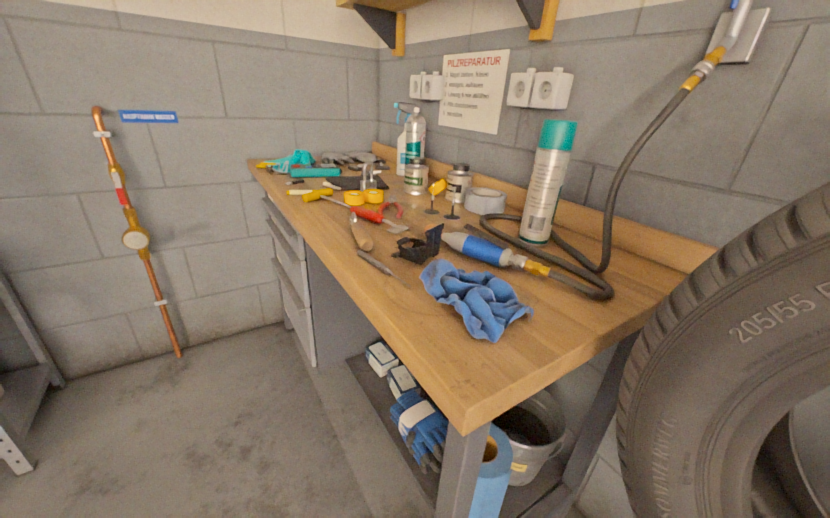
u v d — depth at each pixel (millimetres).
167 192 1264
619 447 362
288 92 1348
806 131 496
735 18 508
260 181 1140
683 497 312
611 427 868
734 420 277
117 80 1073
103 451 1093
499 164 1013
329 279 1116
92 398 1270
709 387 271
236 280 1541
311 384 1393
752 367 247
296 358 1522
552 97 771
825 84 473
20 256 1116
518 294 517
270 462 1094
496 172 1030
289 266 1246
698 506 309
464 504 496
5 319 1160
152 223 1278
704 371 268
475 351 394
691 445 297
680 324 278
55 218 1125
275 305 1701
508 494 889
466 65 1042
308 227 715
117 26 1026
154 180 1228
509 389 349
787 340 226
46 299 1198
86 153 1102
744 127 551
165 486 1011
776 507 415
